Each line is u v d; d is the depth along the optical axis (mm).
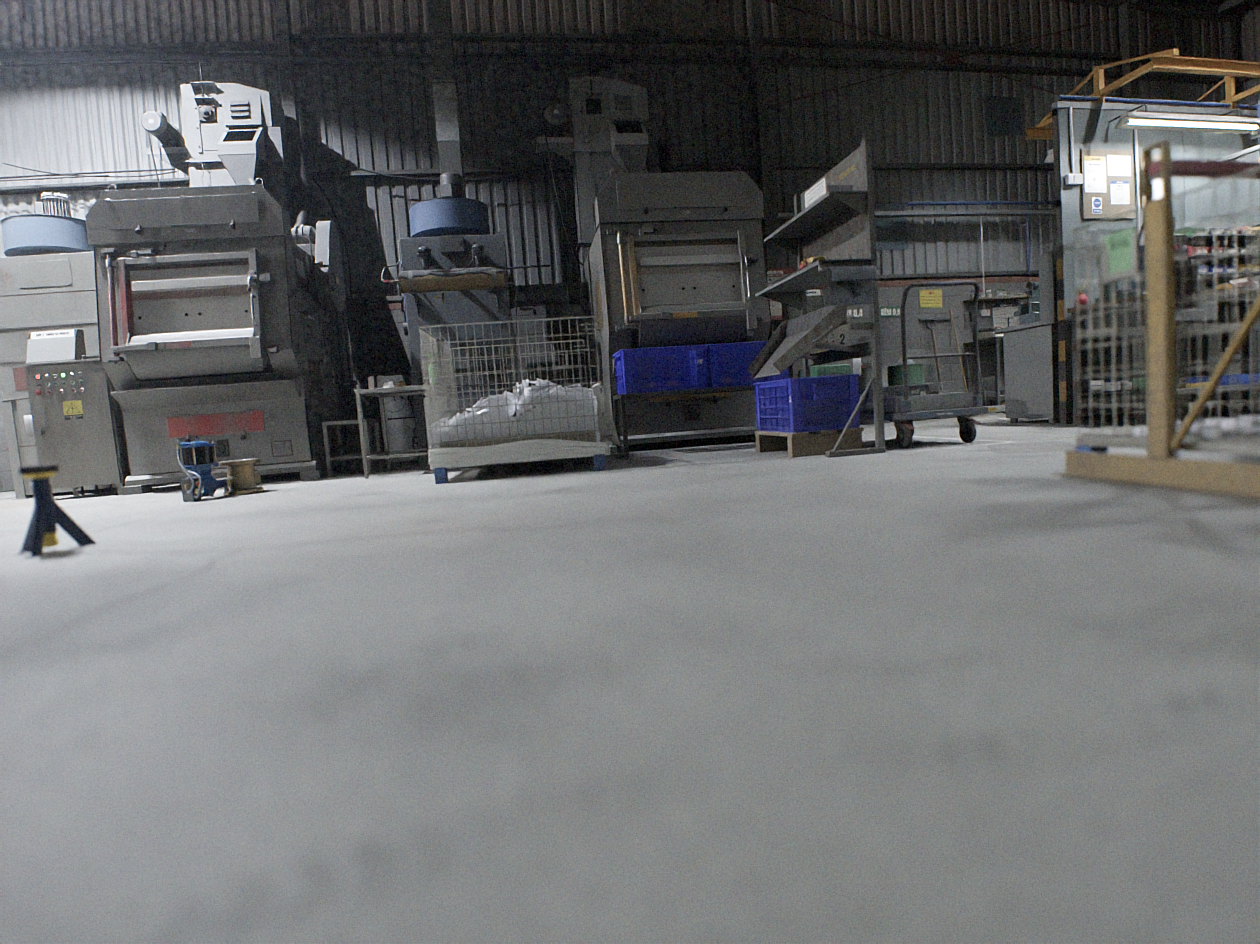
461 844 526
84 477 4634
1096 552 1252
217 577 1618
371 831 551
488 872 491
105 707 846
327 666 951
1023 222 7961
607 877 477
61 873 510
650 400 5230
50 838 559
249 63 6445
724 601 1132
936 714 680
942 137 7706
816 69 7388
